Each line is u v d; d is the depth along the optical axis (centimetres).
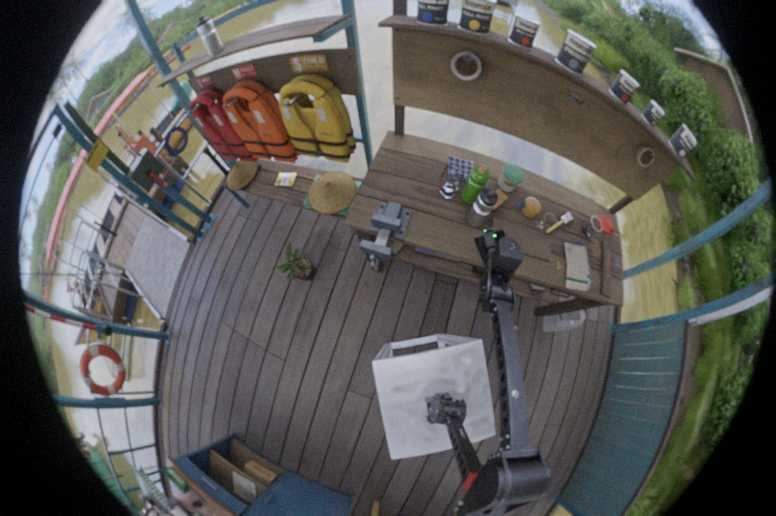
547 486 11.7
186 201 149.0
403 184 96.5
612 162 65.9
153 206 113.3
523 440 19.5
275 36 46.0
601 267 81.3
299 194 147.2
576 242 86.4
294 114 87.7
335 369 143.7
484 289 48.7
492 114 77.1
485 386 65.4
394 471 112.6
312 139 100.4
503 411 26.2
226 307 157.4
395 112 94.5
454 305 160.7
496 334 39.1
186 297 158.0
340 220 186.3
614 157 63.2
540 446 111.2
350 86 81.5
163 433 90.8
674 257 84.7
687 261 193.1
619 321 141.8
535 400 129.2
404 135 108.0
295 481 92.4
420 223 89.7
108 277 156.8
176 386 121.7
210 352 141.0
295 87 72.4
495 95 68.6
